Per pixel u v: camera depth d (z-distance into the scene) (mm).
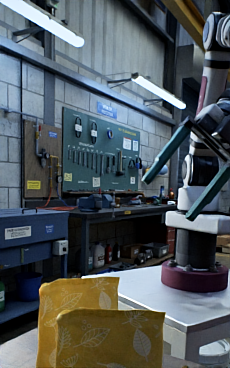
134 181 5076
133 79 3845
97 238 4406
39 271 3532
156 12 5640
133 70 5152
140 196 4952
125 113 4712
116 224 4786
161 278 910
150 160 5522
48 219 2710
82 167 3956
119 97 4395
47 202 3466
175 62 6012
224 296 811
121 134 4632
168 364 537
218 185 527
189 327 634
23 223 2485
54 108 3500
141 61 5337
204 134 520
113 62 4704
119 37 4739
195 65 6015
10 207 3121
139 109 4940
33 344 586
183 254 872
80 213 2946
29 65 3161
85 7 4052
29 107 3204
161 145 5833
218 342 2081
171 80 6120
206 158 844
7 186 3069
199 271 851
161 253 4701
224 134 485
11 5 2304
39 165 3359
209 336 675
